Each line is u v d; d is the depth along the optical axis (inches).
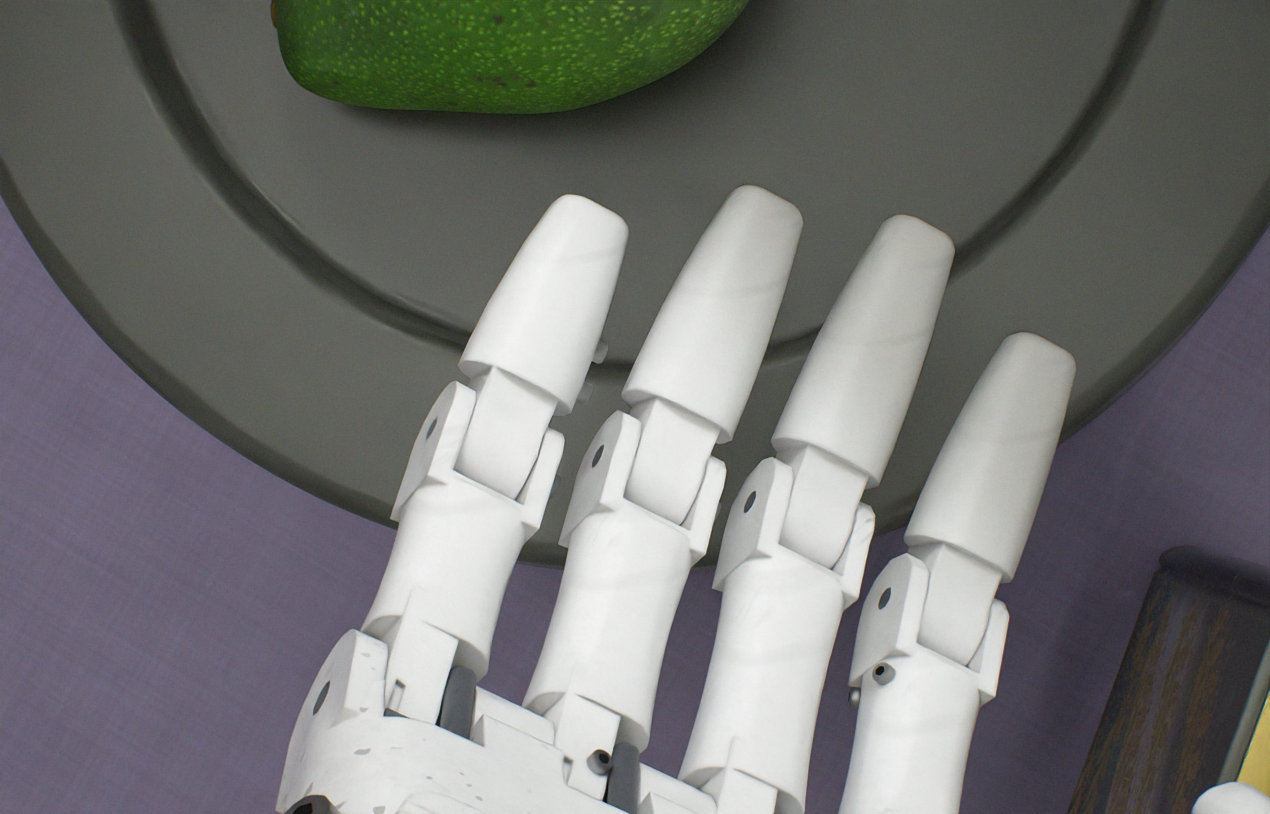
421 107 17.42
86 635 27.73
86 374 27.79
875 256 12.92
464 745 10.58
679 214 18.21
